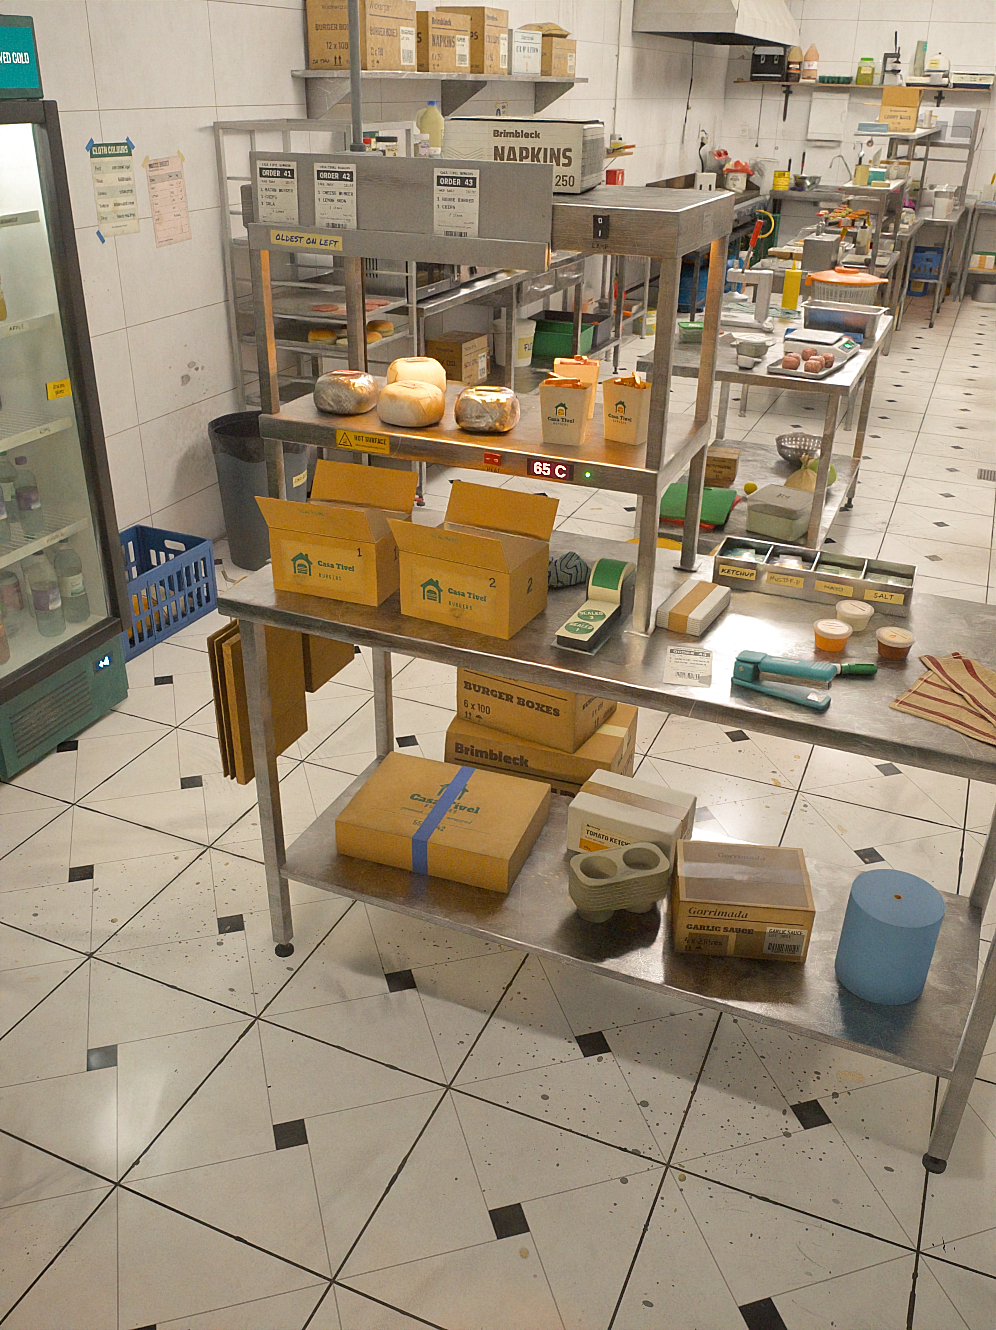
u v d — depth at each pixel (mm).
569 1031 2330
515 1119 2128
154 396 4163
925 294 10678
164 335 4143
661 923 2261
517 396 2219
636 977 2126
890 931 1988
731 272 4529
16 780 3112
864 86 10185
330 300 4647
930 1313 1790
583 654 1888
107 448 3988
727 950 2169
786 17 9585
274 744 2269
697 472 2132
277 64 4416
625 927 2249
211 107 4112
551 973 2481
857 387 6297
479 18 5351
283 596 2075
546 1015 2369
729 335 4388
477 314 6658
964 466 5855
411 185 1754
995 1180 2016
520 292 5650
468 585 1920
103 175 3690
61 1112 2117
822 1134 2106
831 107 10537
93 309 3782
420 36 4938
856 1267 1863
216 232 4293
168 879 2744
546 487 5411
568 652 1893
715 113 10760
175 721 3412
